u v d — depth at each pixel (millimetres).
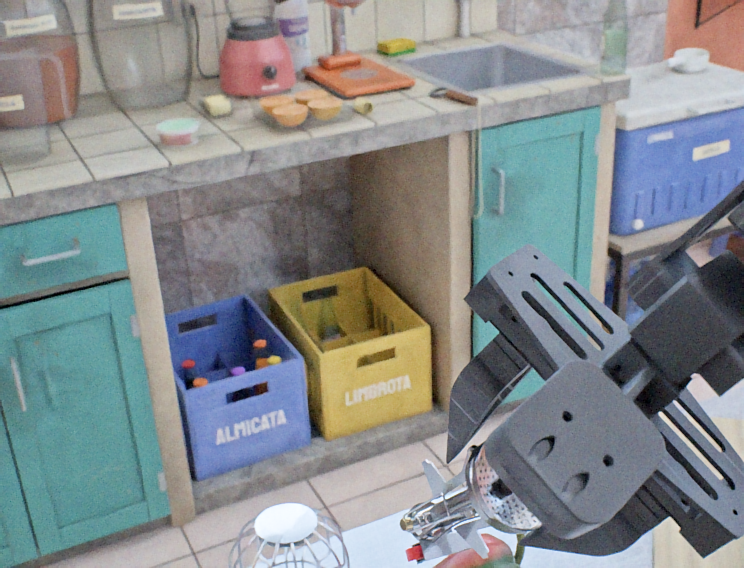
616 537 416
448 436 476
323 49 2594
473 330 2446
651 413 372
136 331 2002
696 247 3529
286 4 2396
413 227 2480
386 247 2667
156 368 2092
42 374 1956
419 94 2239
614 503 321
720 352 356
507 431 324
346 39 2612
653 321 366
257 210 2710
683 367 362
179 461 2211
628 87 2330
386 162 2538
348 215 2849
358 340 2740
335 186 2792
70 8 2269
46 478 2050
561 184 2370
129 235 1948
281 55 2255
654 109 2501
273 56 2240
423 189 2378
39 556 2160
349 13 2587
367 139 2066
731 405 1072
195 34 2425
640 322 369
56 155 1958
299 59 2459
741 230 357
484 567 770
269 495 2372
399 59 2537
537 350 422
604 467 326
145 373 2052
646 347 370
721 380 358
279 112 2019
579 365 340
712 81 2698
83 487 2099
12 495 2022
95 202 1855
